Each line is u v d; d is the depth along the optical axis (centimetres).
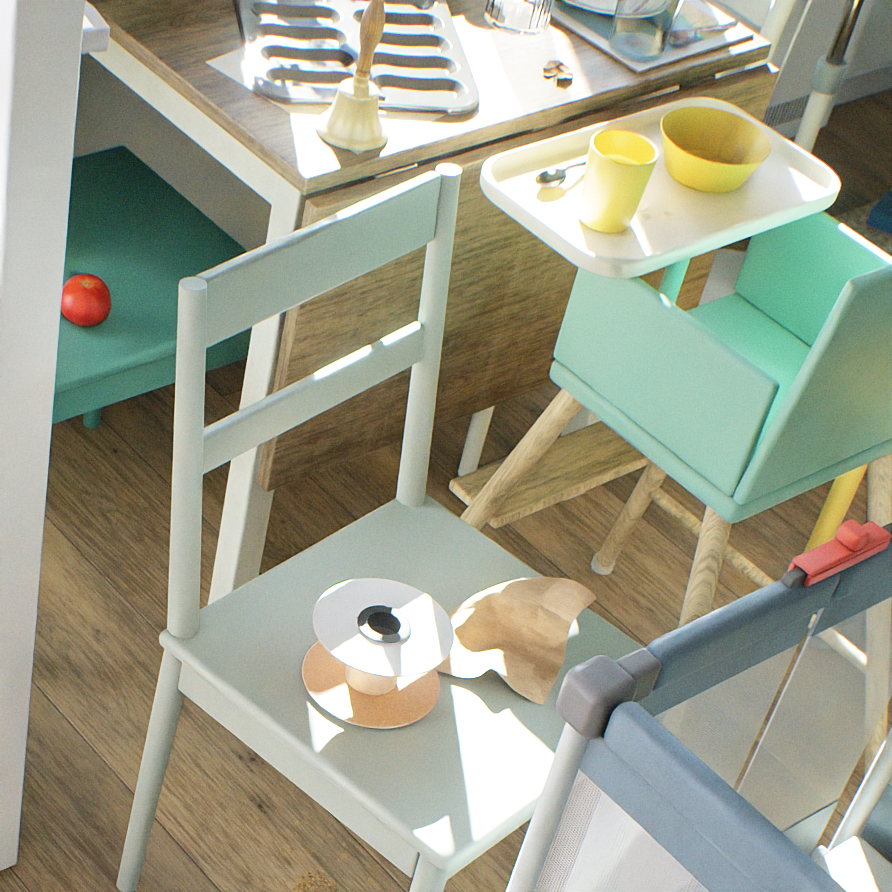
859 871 233.7
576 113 242.9
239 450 205.2
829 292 236.2
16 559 208.9
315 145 226.8
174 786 260.6
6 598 212.1
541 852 186.5
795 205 229.6
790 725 206.7
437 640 206.5
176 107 243.0
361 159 226.0
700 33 256.2
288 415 208.2
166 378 254.6
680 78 250.9
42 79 169.8
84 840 252.6
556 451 260.6
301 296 200.1
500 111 237.2
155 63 236.2
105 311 245.9
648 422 224.9
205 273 189.5
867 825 239.1
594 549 303.8
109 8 242.2
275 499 302.3
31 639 219.1
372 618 208.2
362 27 220.0
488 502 247.9
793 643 192.6
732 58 254.7
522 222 222.9
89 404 249.1
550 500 254.2
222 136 237.9
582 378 230.6
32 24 165.5
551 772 180.0
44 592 282.2
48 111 172.4
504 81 242.3
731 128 236.1
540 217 221.0
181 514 203.4
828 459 223.9
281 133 227.6
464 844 198.7
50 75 170.0
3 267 181.4
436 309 216.7
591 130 235.7
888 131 404.4
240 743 267.3
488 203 240.0
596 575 299.8
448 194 208.1
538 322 262.7
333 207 223.7
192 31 240.9
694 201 230.6
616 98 245.7
